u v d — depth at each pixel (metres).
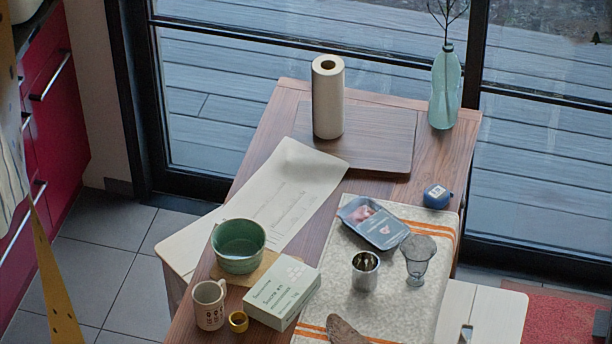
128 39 3.826
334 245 3.121
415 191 3.254
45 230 3.936
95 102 4.029
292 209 3.214
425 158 3.340
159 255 3.527
